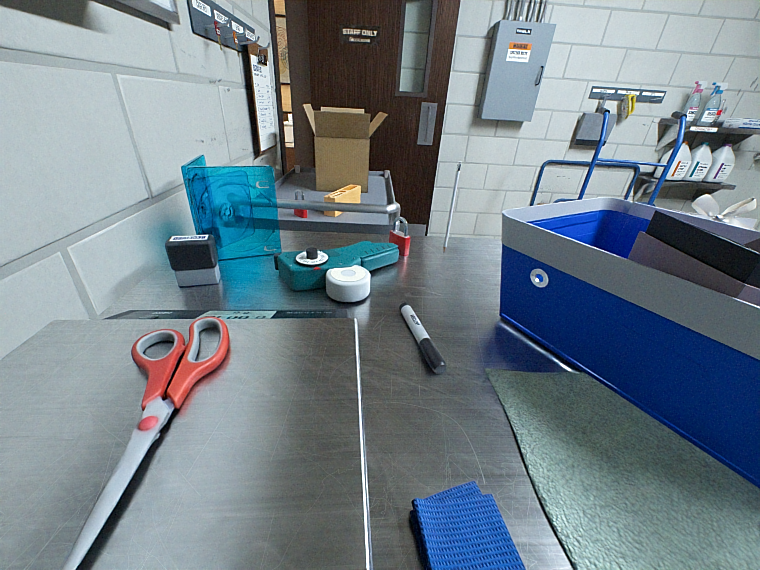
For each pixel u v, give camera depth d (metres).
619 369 0.354
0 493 0.179
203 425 0.223
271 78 1.307
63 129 0.403
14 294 0.352
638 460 0.299
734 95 2.387
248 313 0.403
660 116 2.442
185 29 0.671
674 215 0.499
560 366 0.406
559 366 0.405
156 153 0.586
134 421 0.222
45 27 0.376
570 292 0.375
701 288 0.268
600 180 2.667
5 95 0.336
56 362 0.266
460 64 2.235
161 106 0.597
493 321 0.484
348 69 2.140
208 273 0.521
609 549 0.236
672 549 0.238
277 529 0.171
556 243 0.369
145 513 0.175
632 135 2.501
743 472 0.286
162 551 0.161
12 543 0.160
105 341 0.291
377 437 0.306
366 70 2.143
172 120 0.633
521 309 0.450
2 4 0.331
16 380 0.247
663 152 2.573
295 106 2.289
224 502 0.181
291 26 2.066
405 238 0.653
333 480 0.195
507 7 2.090
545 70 2.270
